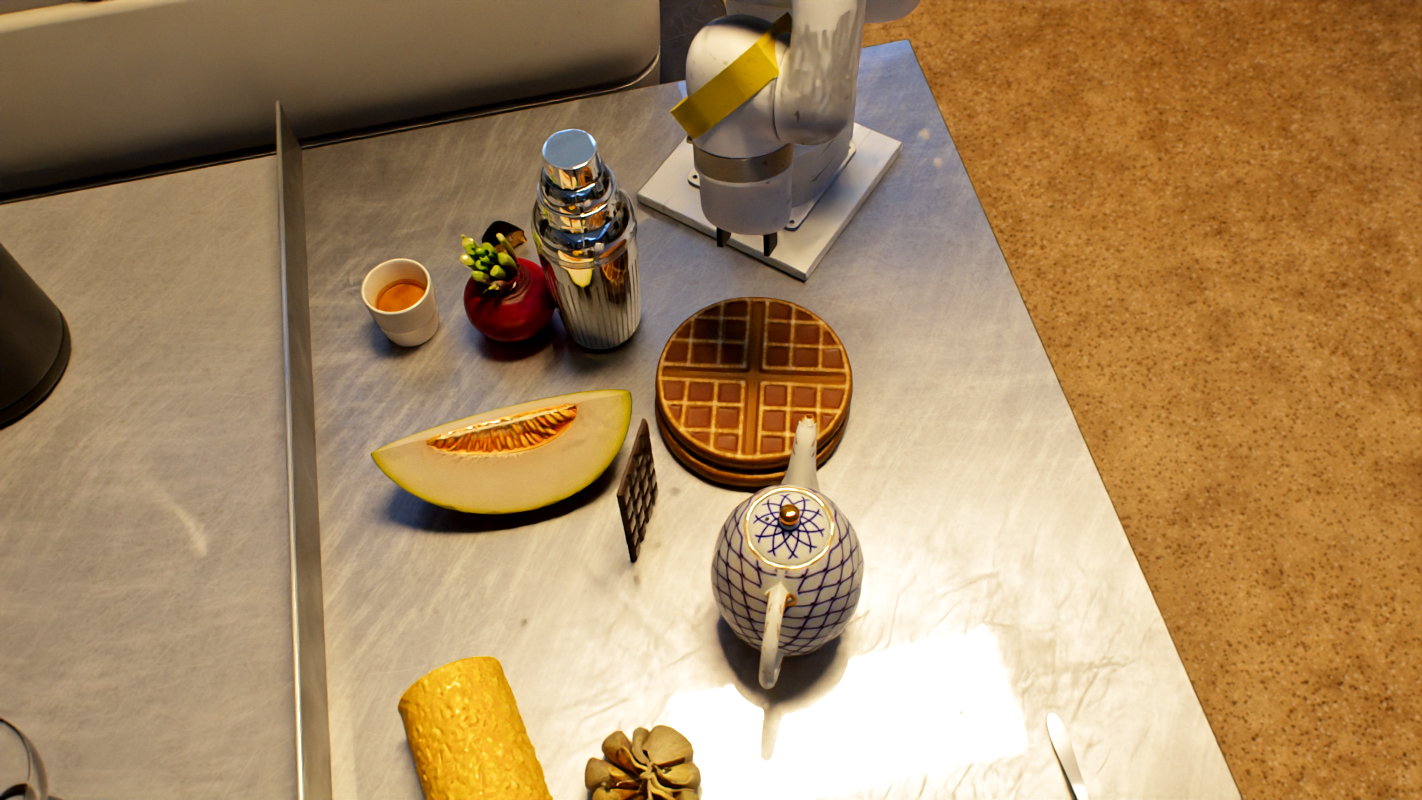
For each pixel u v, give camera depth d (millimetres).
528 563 1019
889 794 907
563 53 1295
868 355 1116
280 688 969
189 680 976
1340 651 1868
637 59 1336
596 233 986
